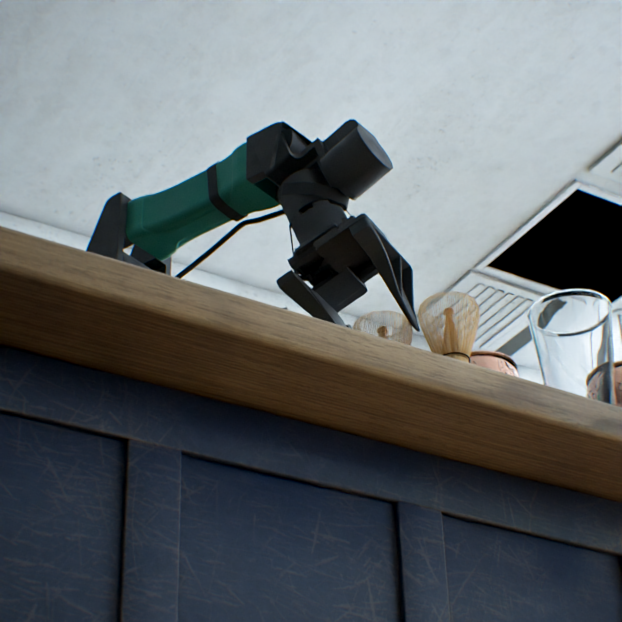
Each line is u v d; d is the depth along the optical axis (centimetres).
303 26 326.2
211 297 121.8
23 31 324.7
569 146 365.1
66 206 378.4
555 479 146.7
